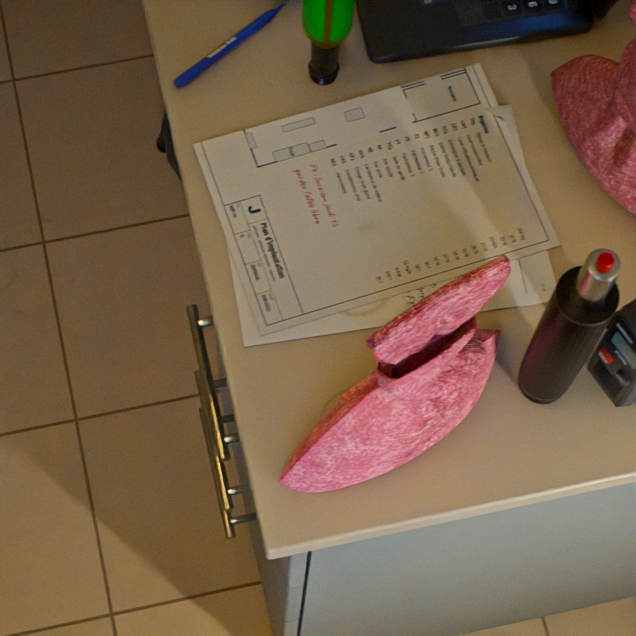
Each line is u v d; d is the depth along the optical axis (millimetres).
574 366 1108
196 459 1958
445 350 1030
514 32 1308
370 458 1124
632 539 1495
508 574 1525
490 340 1150
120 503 1935
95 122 2136
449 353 1038
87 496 1938
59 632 1874
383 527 1162
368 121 1286
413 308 961
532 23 1312
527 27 1310
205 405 1495
